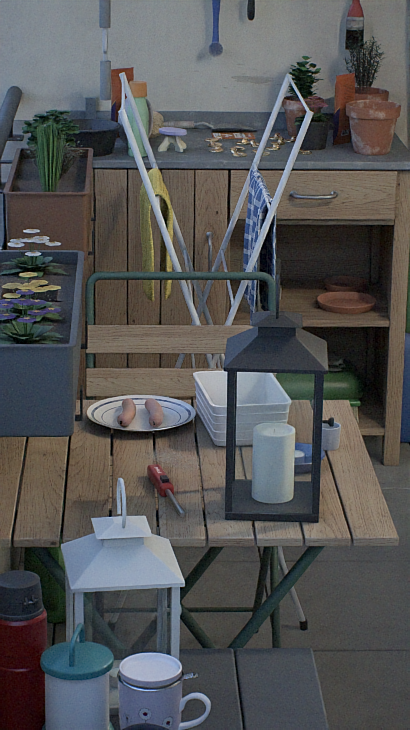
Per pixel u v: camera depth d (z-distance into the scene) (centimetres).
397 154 507.3
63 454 322.2
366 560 461.0
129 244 501.0
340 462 320.4
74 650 247.8
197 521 293.7
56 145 390.7
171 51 535.3
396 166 497.2
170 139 506.8
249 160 496.1
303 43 536.2
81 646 252.7
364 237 552.0
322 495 305.2
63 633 418.8
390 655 410.4
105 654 251.8
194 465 317.9
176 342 393.4
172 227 407.5
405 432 543.2
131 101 436.2
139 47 534.6
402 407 540.9
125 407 338.0
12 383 282.7
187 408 342.2
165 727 248.0
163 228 392.5
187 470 315.5
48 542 286.5
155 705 246.4
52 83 536.6
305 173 497.2
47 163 391.7
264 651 287.9
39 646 253.8
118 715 267.4
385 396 521.2
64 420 284.9
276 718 267.2
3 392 283.1
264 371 286.0
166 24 532.9
